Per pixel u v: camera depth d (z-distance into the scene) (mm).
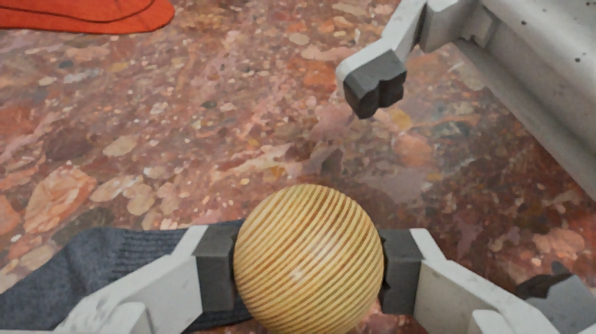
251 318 179
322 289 67
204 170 240
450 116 303
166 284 74
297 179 243
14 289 177
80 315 61
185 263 78
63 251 192
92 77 292
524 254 221
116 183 227
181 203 221
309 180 243
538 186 259
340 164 255
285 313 69
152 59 316
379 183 247
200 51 331
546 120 102
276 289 68
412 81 332
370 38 376
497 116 309
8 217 204
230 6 394
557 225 238
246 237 77
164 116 270
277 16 389
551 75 95
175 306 78
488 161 272
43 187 220
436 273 75
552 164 276
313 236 70
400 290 83
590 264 220
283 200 78
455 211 237
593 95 78
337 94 308
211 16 375
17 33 323
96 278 182
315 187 84
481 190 252
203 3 392
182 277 78
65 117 260
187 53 327
